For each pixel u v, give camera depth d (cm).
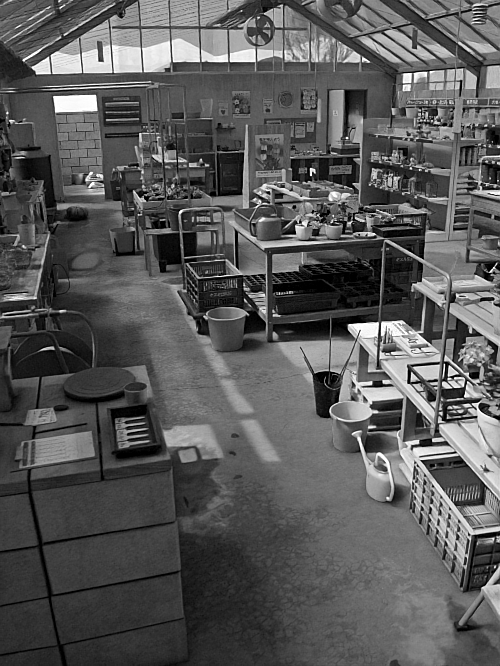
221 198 1184.5
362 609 220.7
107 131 1164.3
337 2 616.4
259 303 497.5
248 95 1209.2
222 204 1114.0
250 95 1210.7
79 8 822.0
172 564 185.6
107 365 434.4
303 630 212.3
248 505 280.6
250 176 879.7
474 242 789.5
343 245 460.0
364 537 258.1
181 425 351.8
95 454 174.1
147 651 194.6
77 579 178.5
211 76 1179.7
